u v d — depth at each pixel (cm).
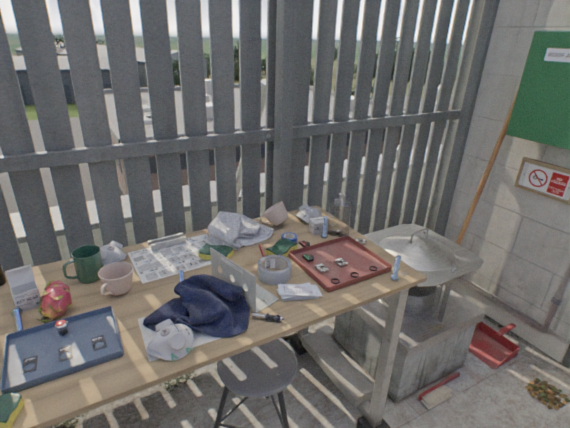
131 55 131.0
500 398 180.4
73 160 131.9
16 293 109.2
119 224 151.4
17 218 227.0
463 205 234.2
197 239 147.2
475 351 206.4
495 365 198.0
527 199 200.4
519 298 214.2
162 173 152.1
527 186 196.7
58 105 126.1
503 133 196.9
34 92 121.6
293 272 128.8
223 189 168.2
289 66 151.3
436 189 243.3
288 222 162.4
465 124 219.8
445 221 245.7
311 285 120.3
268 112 164.7
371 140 200.1
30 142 126.3
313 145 183.0
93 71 127.3
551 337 202.7
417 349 164.6
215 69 146.7
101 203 144.9
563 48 158.8
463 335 185.3
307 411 171.6
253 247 142.9
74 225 143.2
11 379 86.7
